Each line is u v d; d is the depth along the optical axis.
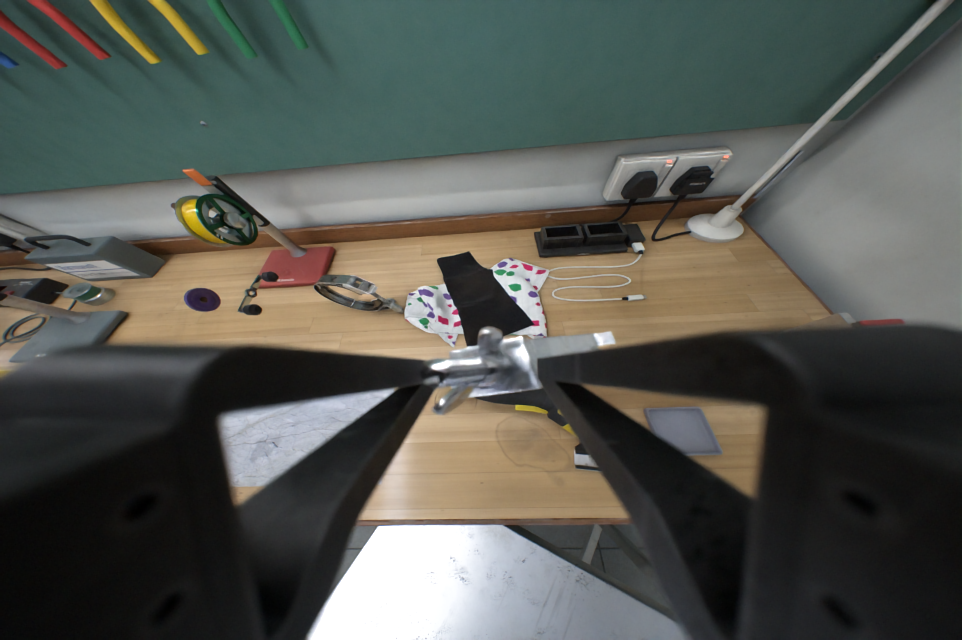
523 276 0.492
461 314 0.446
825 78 0.334
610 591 0.322
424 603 0.329
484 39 0.291
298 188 0.492
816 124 0.366
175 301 0.550
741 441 0.335
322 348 0.459
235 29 0.264
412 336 0.459
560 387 0.076
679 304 0.453
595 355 0.054
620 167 0.442
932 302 0.343
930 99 0.331
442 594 0.332
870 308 0.401
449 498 0.326
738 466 0.321
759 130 0.415
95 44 0.273
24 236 0.555
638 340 0.422
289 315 0.506
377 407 0.070
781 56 0.312
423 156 0.416
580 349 0.122
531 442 0.353
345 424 0.383
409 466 0.349
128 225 0.568
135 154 0.400
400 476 0.343
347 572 0.350
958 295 0.324
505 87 0.333
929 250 0.342
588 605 0.317
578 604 0.318
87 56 0.295
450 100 0.345
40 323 0.540
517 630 0.310
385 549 0.360
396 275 0.542
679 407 0.353
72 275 0.624
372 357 0.053
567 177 0.485
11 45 0.285
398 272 0.546
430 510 0.321
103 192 0.488
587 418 0.062
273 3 0.248
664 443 0.053
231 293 0.550
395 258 0.570
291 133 0.378
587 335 0.127
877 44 0.304
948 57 0.316
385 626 0.321
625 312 0.452
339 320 0.490
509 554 0.348
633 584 0.799
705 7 0.273
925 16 0.276
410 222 0.560
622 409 0.367
